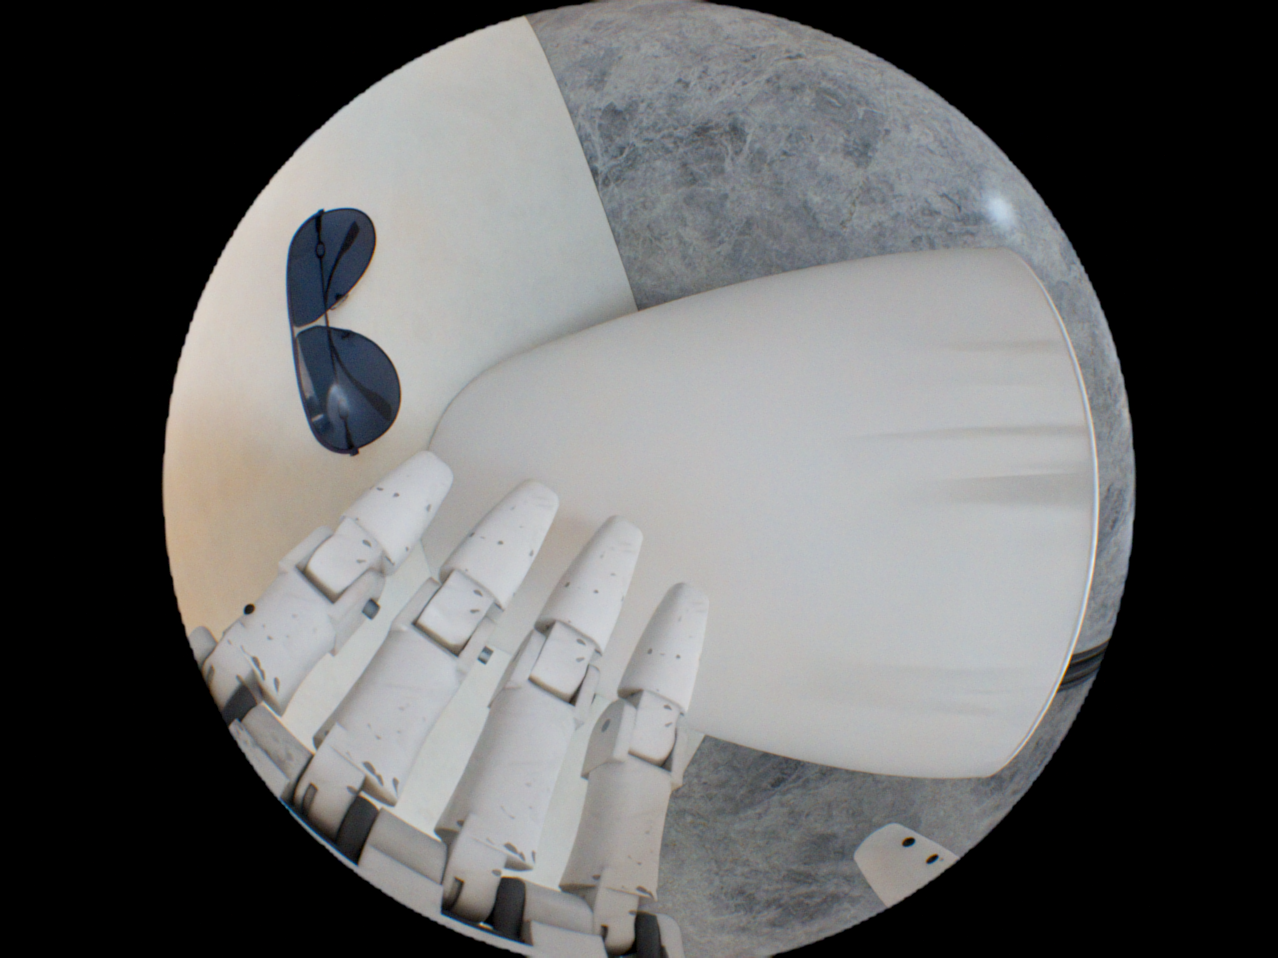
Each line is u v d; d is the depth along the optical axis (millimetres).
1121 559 226
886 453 99
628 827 53
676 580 134
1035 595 72
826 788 415
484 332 280
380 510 68
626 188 356
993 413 83
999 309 88
